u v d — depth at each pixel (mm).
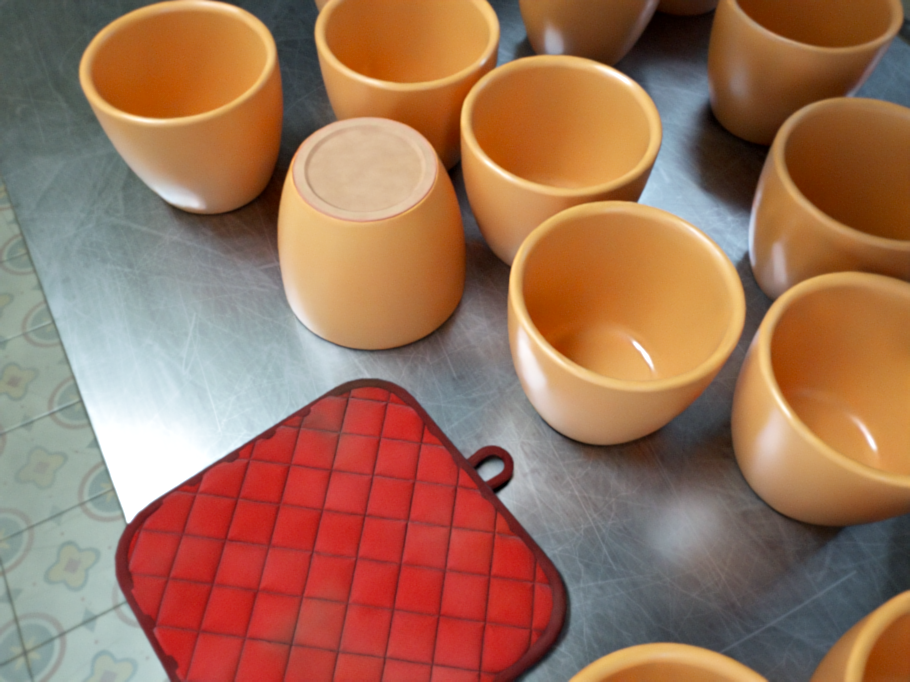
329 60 502
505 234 494
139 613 405
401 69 604
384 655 395
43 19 676
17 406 1482
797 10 612
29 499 1385
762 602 424
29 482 1402
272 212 565
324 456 452
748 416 407
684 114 629
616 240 460
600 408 399
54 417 1472
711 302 436
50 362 1535
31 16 678
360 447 455
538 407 447
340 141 466
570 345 498
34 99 623
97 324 511
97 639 1263
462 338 511
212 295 525
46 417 1471
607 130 530
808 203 444
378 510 435
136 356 498
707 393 492
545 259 450
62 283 527
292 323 514
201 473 447
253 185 548
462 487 444
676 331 473
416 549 424
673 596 425
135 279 530
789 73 536
